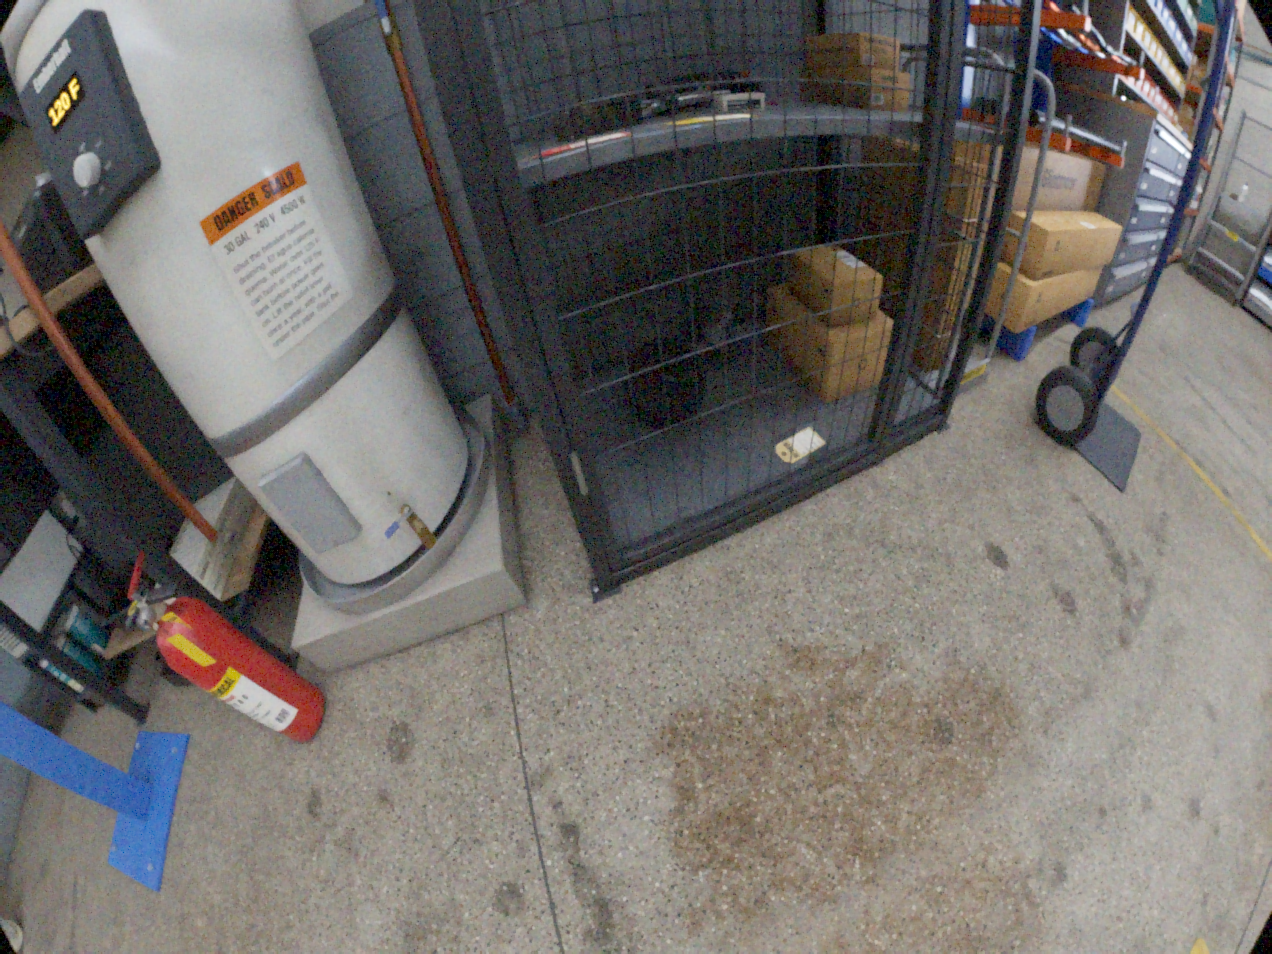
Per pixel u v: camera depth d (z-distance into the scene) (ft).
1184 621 1.278
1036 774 1.303
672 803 1.770
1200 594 1.293
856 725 1.810
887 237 3.155
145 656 2.725
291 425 1.560
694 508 2.682
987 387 3.170
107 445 2.120
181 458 2.657
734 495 2.507
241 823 1.693
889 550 2.404
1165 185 2.490
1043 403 2.596
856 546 2.482
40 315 0.543
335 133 1.433
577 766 1.958
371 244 1.792
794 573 2.463
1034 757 1.359
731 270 3.731
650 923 1.407
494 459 3.012
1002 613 1.914
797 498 2.719
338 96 1.820
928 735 1.658
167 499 2.774
